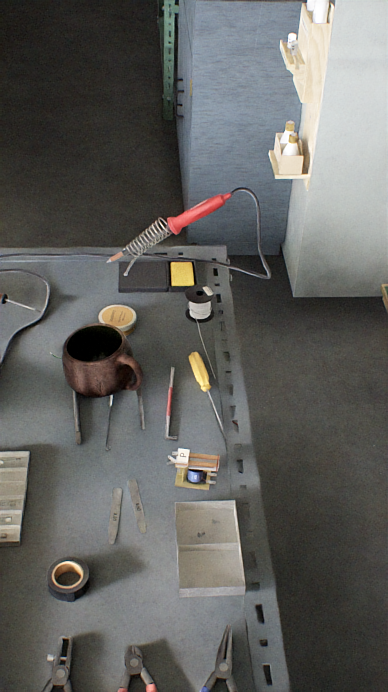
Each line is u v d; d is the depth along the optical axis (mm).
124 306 1388
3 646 954
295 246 2704
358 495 2138
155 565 1041
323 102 2296
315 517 2082
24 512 1096
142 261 1525
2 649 951
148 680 918
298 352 2546
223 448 1190
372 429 2314
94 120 3656
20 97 3804
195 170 2676
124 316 1368
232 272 2844
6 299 1408
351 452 2248
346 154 2407
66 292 1449
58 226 3023
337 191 2489
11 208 3104
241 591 1006
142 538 1071
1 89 3861
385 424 2330
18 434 1198
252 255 2923
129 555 1051
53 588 991
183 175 3022
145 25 4506
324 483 2165
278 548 2010
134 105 3777
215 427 1220
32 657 945
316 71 2248
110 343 1290
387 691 1750
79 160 3388
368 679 1769
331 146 2387
